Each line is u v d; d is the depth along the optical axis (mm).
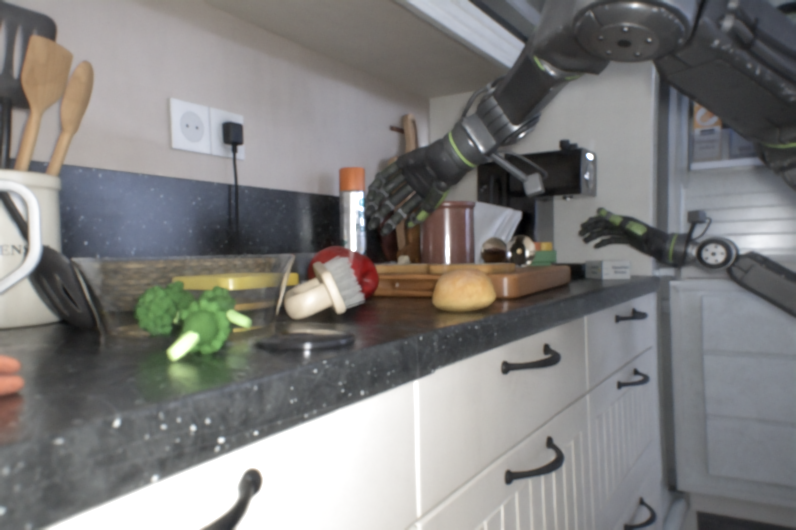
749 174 2010
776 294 1246
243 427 380
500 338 727
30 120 710
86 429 299
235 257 1219
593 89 1683
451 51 1478
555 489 952
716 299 2040
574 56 621
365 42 1402
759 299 2000
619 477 1295
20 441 278
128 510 341
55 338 611
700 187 2069
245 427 382
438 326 623
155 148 1091
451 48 1457
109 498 309
